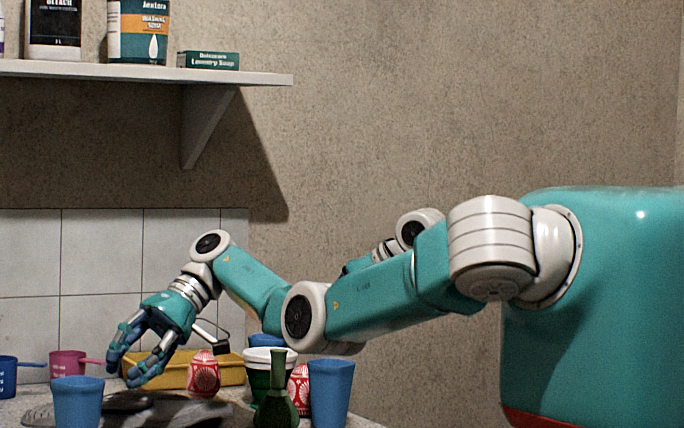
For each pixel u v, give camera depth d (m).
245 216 2.405
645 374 1.385
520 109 2.716
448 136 2.630
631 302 1.384
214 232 1.924
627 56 2.854
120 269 2.290
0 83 2.165
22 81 2.184
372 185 2.548
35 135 2.202
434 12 2.589
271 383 1.953
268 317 1.743
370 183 2.545
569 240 1.432
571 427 1.449
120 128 2.278
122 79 2.144
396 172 2.574
